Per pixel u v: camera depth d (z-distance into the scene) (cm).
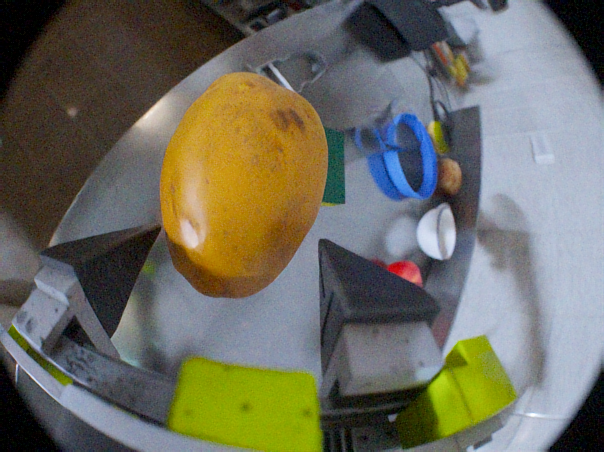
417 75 55.2
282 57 29.5
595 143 24.2
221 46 108.7
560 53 39.0
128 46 76.2
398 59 49.5
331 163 29.9
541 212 37.4
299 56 31.3
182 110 22.2
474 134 64.7
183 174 7.4
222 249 7.7
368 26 43.3
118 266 7.1
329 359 6.1
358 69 39.2
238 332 25.9
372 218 39.2
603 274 16.7
